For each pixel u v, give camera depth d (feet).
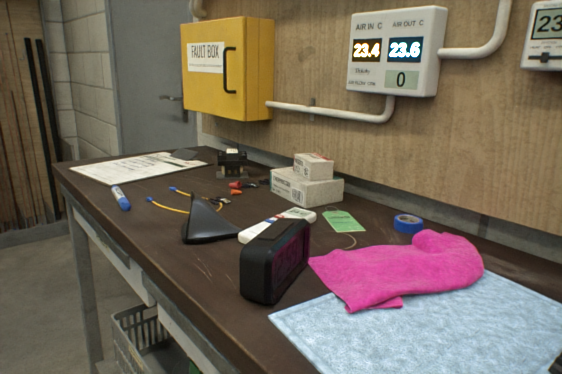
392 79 2.264
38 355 5.313
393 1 2.340
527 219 1.976
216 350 1.533
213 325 1.472
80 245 3.812
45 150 9.086
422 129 2.336
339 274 1.796
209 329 1.506
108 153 8.089
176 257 1.931
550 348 1.346
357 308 1.490
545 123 1.846
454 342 1.362
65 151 9.108
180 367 3.644
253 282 1.517
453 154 2.215
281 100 3.281
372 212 2.599
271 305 1.566
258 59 3.167
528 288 1.739
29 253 8.085
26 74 8.818
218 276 1.769
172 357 4.295
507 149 1.993
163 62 5.457
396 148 2.497
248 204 2.687
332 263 1.895
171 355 4.324
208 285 1.695
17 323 5.942
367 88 2.411
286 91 3.213
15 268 7.494
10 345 5.483
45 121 9.278
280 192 2.861
